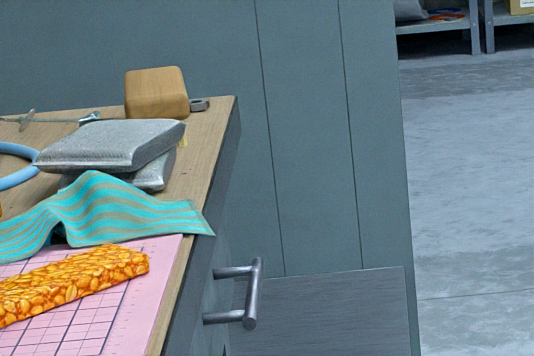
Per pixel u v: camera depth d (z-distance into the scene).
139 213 0.971
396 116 2.517
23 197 1.077
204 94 2.485
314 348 2.664
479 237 3.495
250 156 2.529
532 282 3.146
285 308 2.632
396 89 2.500
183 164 1.136
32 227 0.957
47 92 2.469
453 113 4.874
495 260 3.314
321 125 2.516
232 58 2.466
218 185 1.120
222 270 1.181
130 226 0.956
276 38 2.457
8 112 2.478
